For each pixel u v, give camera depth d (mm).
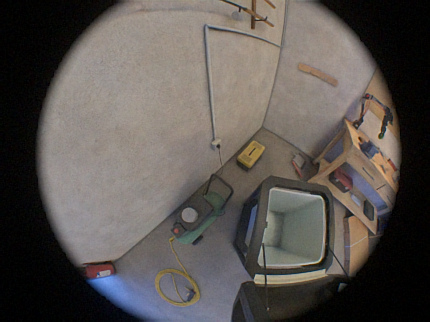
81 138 194
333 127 920
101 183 326
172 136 568
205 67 449
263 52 668
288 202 718
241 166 1396
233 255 800
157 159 567
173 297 452
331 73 583
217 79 557
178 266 713
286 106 1317
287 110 1345
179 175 821
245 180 1312
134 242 760
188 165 843
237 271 685
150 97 355
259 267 323
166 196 830
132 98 299
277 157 1496
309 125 1205
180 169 790
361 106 436
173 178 780
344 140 719
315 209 550
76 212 209
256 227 454
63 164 143
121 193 450
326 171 850
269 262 375
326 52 470
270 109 1553
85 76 118
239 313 133
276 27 522
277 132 1729
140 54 217
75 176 200
